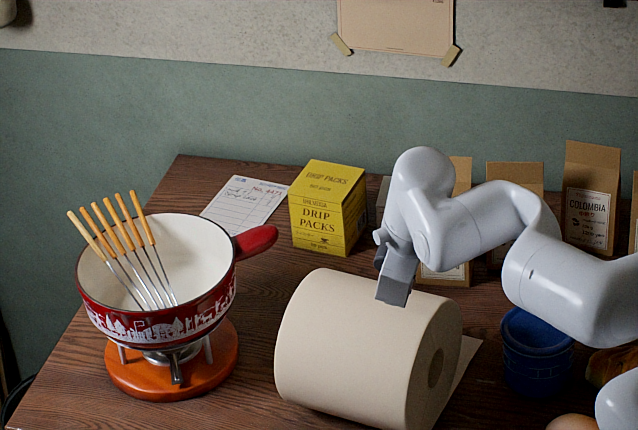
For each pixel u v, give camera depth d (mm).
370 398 1861
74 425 2027
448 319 1927
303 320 1900
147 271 2141
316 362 1885
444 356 1946
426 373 1888
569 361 1975
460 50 2306
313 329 1891
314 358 1885
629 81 2248
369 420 1898
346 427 1981
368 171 2508
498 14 2245
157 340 1967
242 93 2485
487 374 2046
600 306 1355
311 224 2292
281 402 2034
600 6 2184
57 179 2739
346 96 2425
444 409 1994
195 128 2563
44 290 2939
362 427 1978
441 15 2272
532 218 1566
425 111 2396
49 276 2909
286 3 2349
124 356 2089
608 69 2246
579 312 1366
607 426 1319
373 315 1876
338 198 2244
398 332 1851
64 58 2554
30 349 3067
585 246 2252
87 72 2558
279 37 2394
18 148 2720
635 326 1370
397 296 1726
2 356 3024
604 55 2233
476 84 2335
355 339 1866
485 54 2297
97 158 2676
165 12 2430
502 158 2408
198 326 1977
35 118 2661
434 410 1957
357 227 2326
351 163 2508
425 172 1610
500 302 2178
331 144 2496
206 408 2036
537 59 2274
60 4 2485
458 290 2210
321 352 1881
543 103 2318
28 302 2977
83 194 2742
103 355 2151
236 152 2569
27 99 2638
